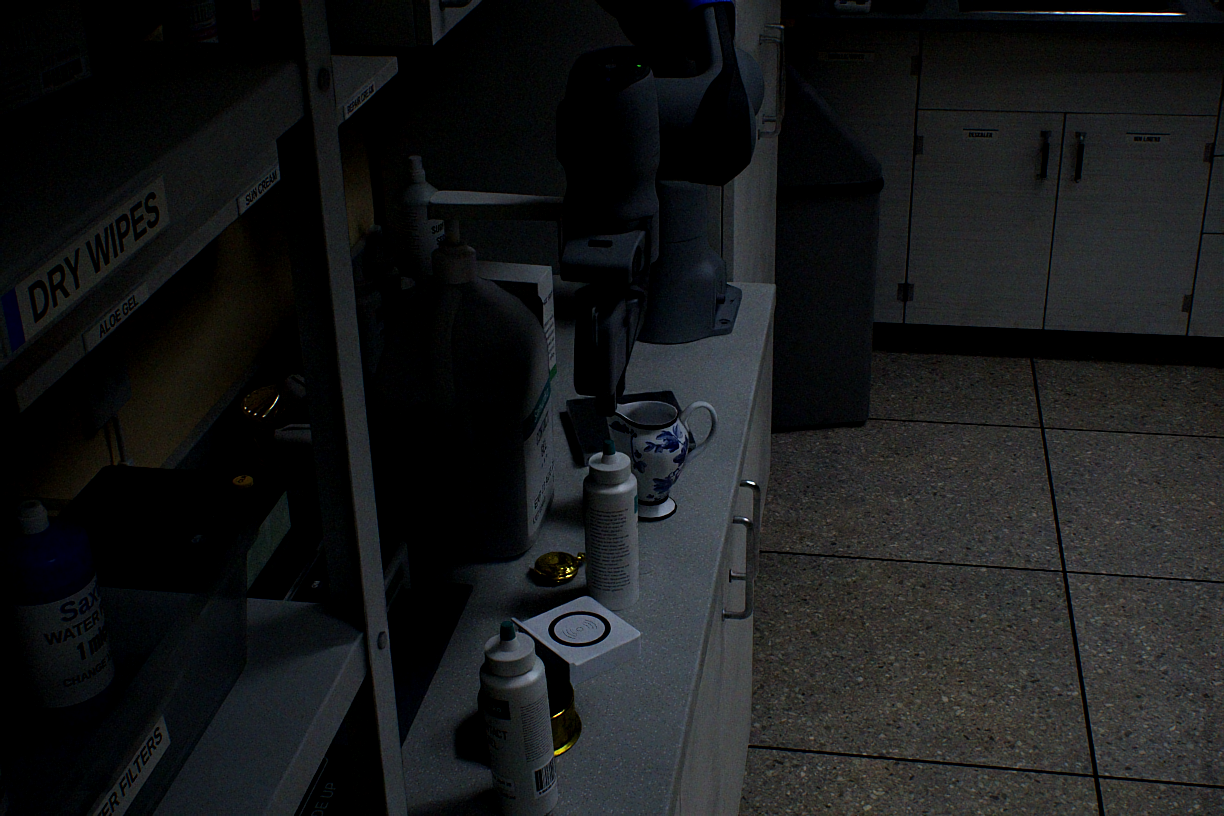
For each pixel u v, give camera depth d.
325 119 0.827
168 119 0.703
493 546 1.692
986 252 4.149
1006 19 3.860
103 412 1.613
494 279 2.022
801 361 3.840
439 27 1.837
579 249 1.419
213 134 0.701
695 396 2.051
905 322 4.271
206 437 1.846
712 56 1.534
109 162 0.649
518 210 1.596
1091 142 3.980
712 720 1.995
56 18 0.713
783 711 2.934
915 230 4.155
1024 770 2.770
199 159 0.688
